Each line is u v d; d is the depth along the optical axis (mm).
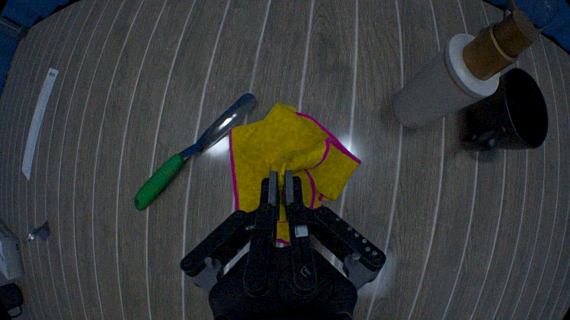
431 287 258
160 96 313
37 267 322
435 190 270
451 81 149
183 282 288
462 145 271
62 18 375
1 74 382
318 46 298
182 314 284
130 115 315
